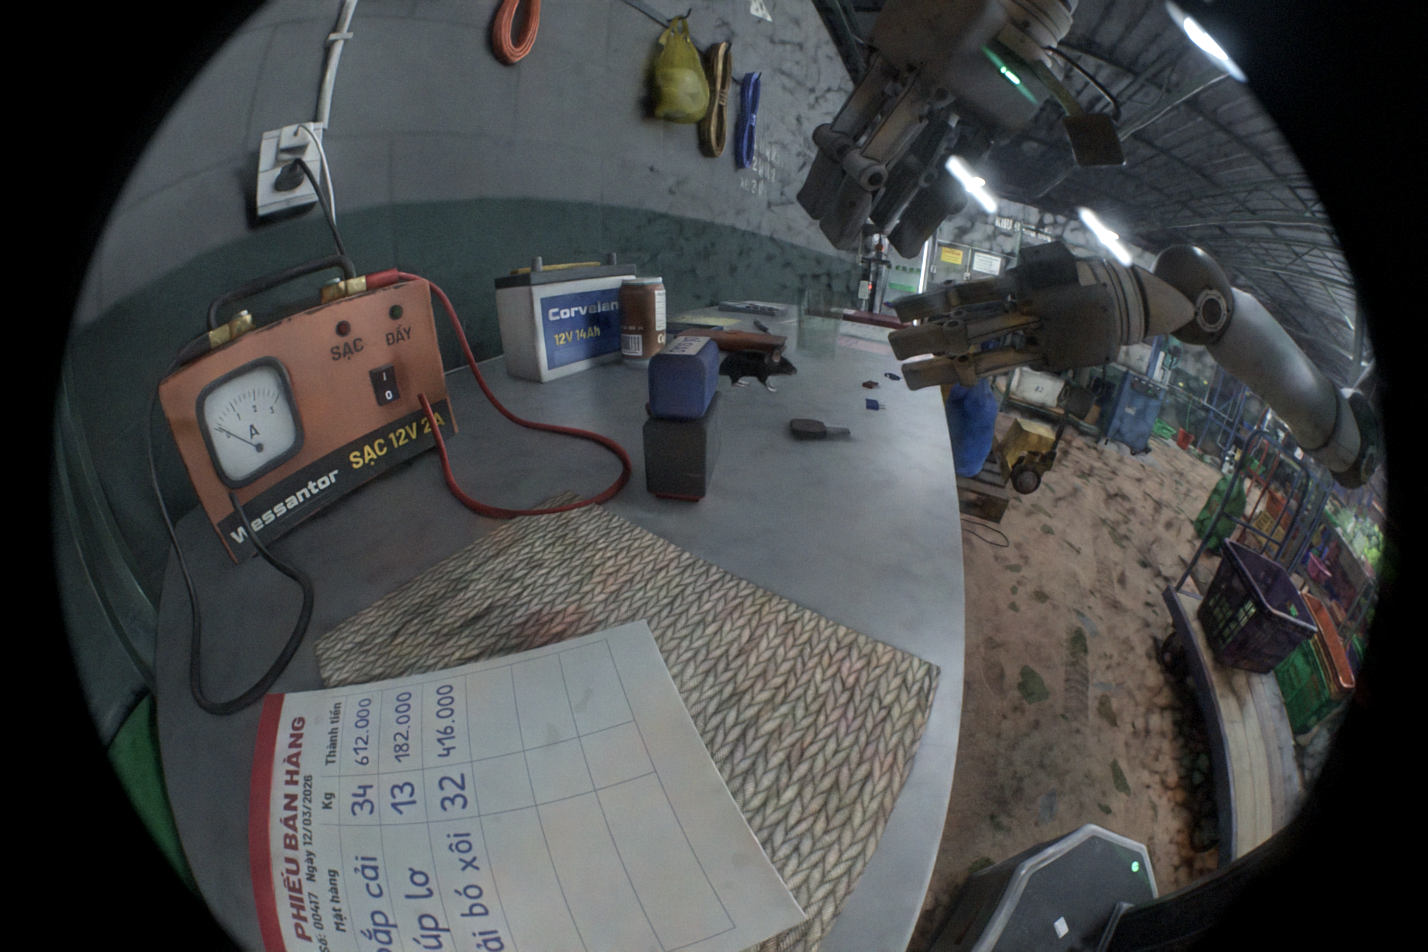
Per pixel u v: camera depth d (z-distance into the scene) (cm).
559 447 26.0
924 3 5.8
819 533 18.7
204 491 9.0
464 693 9.1
